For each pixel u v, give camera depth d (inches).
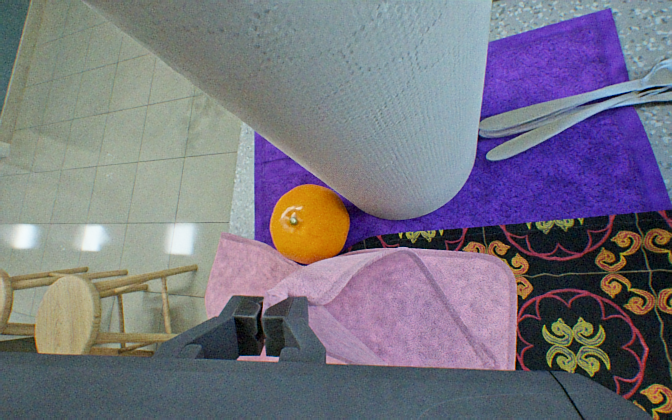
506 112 8.83
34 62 93.23
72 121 80.64
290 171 11.48
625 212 7.78
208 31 2.49
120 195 68.92
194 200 61.01
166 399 2.94
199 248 58.42
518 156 8.87
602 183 8.06
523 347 7.98
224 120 62.04
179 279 58.77
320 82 3.17
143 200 66.06
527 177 8.69
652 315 7.22
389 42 2.97
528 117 8.56
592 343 7.51
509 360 7.92
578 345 7.59
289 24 2.47
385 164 5.41
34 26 94.86
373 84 3.40
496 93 9.40
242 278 11.02
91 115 78.17
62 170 78.29
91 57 82.90
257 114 3.90
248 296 5.23
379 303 9.27
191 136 64.47
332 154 4.87
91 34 84.94
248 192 12.18
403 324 8.88
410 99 3.94
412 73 3.53
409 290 9.04
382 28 2.79
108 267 66.13
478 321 8.36
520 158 8.84
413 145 5.09
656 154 7.91
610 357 7.34
